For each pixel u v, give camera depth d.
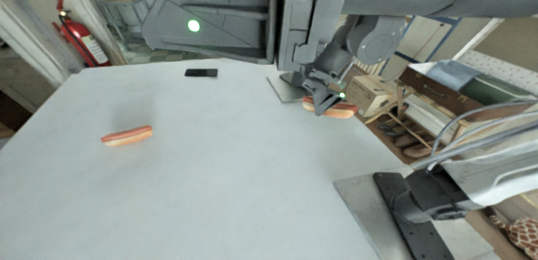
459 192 0.255
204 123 0.595
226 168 0.472
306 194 0.426
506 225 1.019
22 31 1.008
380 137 1.594
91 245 0.343
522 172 0.220
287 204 0.408
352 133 0.578
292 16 0.074
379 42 0.252
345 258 0.338
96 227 0.365
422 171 0.301
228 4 0.091
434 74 1.302
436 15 0.092
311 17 0.074
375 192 0.416
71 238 0.350
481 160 0.252
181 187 0.431
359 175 0.448
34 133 0.545
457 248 0.339
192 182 0.441
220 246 0.347
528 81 1.043
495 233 1.053
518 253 0.983
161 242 0.349
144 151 0.506
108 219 0.376
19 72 1.275
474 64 1.243
